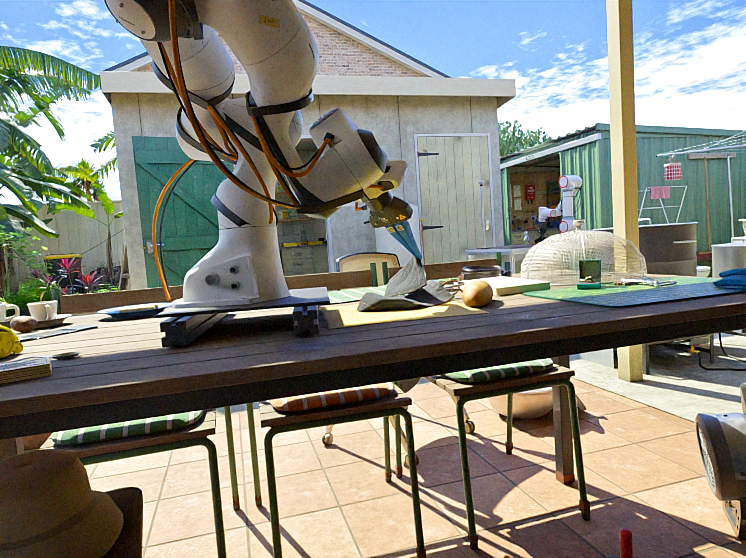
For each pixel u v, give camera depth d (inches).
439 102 227.23
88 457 46.31
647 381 110.31
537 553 54.38
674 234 114.02
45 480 28.35
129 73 183.61
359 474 75.85
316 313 31.90
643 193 258.82
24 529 27.27
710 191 269.73
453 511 63.83
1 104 339.28
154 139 189.46
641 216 258.44
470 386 57.09
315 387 28.38
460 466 76.12
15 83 343.29
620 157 107.27
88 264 402.07
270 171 37.40
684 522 58.09
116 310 51.82
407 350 27.12
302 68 27.99
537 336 29.27
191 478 78.55
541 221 202.75
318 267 277.13
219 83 32.93
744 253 128.80
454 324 32.99
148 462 85.83
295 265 273.64
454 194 231.59
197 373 24.51
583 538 56.47
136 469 83.33
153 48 30.20
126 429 47.98
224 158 38.06
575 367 125.32
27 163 346.90
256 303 35.81
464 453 55.85
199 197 197.76
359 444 87.11
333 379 28.64
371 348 27.41
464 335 29.15
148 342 34.43
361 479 74.20
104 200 387.54
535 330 29.24
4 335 32.32
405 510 64.88
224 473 79.50
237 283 36.48
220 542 49.04
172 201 193.21
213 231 200.72
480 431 89.07
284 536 60.97
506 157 332.82
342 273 69.36
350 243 219.78
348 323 36.05
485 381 58.61
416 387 118.04
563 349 32.70
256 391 27.50
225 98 34.47
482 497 66.72
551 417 93.27
